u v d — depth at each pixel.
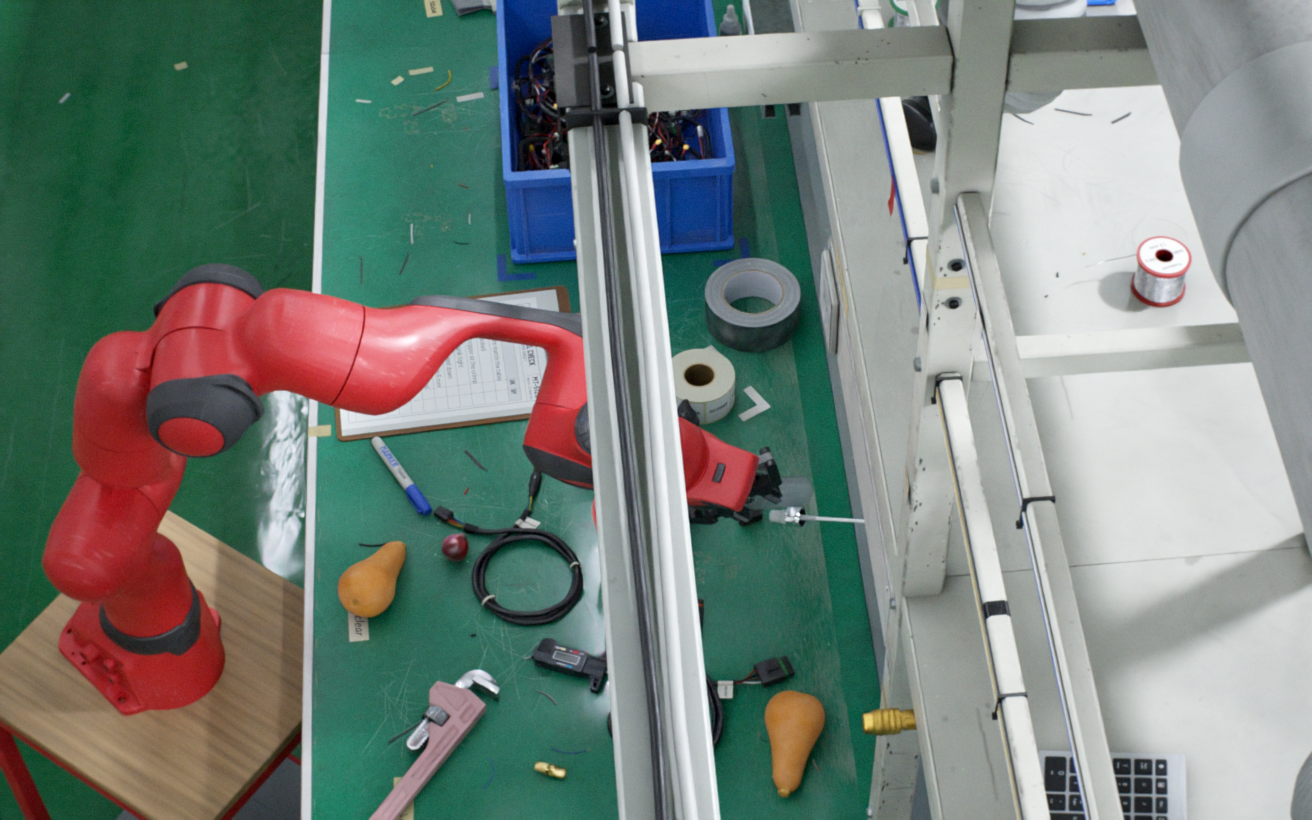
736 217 3.185
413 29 3.458
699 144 3.269
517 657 2.724
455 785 2.612
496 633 2.747
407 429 2.949
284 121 4.505
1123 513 2.204
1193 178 1.409
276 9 4.728
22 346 4.136
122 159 4.448
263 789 3.240
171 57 4.640
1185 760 2.006
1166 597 2.139
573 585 2.780
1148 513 2.204
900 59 1.634
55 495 3.912
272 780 3.249
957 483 1.833
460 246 3.160
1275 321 1.300
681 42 1.648
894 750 2.361
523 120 3.309
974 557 1.782
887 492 2.228
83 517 2.566
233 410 2.333
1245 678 2.078
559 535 2.839
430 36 3.446
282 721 2.843
